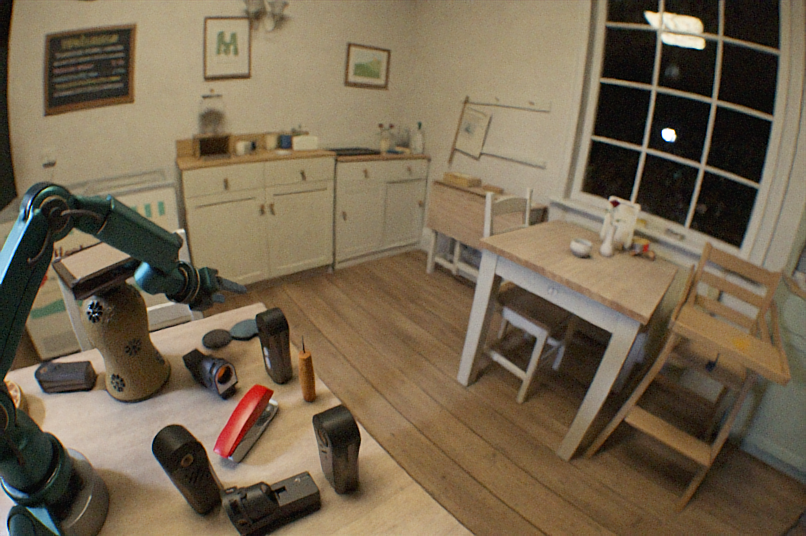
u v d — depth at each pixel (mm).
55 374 391
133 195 1318
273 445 444
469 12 2227
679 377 1627
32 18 860
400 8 2534
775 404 960
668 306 1576
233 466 395
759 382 1034
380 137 2949
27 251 199
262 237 2099
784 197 1058
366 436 487
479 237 2245
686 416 1387
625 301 966
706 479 1009
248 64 1957
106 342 398
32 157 1200
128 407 431
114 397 433
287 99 2274
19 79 963
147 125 1688
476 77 2350
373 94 2731
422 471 1167
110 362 421
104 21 1216
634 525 892
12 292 185
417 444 1286
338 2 2183
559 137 1997
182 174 1633
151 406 449
